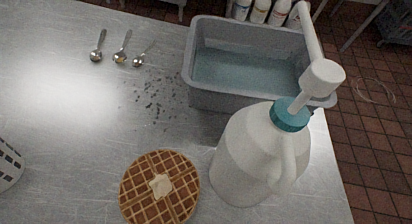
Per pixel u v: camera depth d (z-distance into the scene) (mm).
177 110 635
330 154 628
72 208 468
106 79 660
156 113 619
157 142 571
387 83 2224
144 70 702
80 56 694
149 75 693
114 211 474
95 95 624
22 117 561
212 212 498
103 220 463
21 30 715
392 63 2407
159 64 726
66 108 590
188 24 2328
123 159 535
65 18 775
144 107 625
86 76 656
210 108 634
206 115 640
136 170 513
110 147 547
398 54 2507
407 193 1607
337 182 584
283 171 293
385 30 2393
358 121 1908
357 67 2305
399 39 2334
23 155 513
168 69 720
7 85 604
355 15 2845
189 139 589
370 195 1557
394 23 2320
